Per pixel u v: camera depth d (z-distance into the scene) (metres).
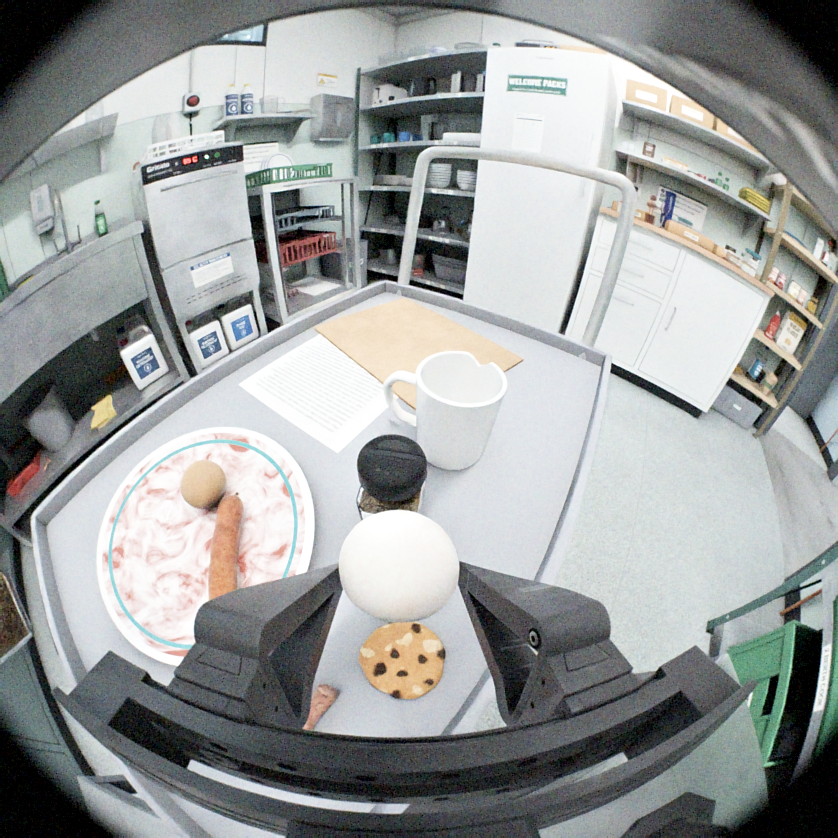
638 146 1.039
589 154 0.859
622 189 0.326
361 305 0.590
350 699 0.145
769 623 0.428
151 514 0.223
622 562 0.779
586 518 0.912
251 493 0.262
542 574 0.204
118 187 0.687
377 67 1.156
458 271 1.997
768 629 0.355
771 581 0.558
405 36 1.135
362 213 2.172
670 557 0.765
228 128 0.936
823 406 1.168
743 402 1.236
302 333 0.500
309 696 0.066
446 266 2.024
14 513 0.386
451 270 2.025
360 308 0.579
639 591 0.695
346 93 1.341
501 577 0.096
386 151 1.852
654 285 1.139
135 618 0.137
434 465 0.305
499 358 0.458
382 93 1.364
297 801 0.068
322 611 0.095
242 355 0.414
